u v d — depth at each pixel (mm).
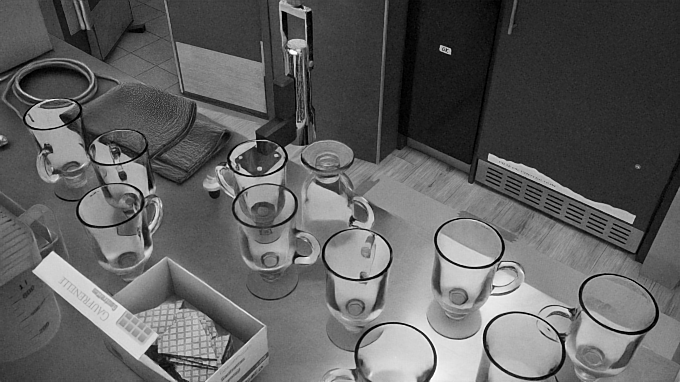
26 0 1233
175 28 2731
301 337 796
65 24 2904
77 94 1199
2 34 1221
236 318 762
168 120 1095
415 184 2508
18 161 1050
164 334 738
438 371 762
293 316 820
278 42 2429
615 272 2175
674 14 1699
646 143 1941
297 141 1087
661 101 1844
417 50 2305
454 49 2202
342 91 2445
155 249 906
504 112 2209
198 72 2832
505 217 2372
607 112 1968
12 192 993
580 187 2174
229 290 851
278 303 836
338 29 2282
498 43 2105
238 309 744
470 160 2423
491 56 2143
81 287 617
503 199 2446
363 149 2581
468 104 2288
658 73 1808
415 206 2411
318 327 808
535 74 2055
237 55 2678
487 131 2298
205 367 715
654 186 1999
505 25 2030
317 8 2265
